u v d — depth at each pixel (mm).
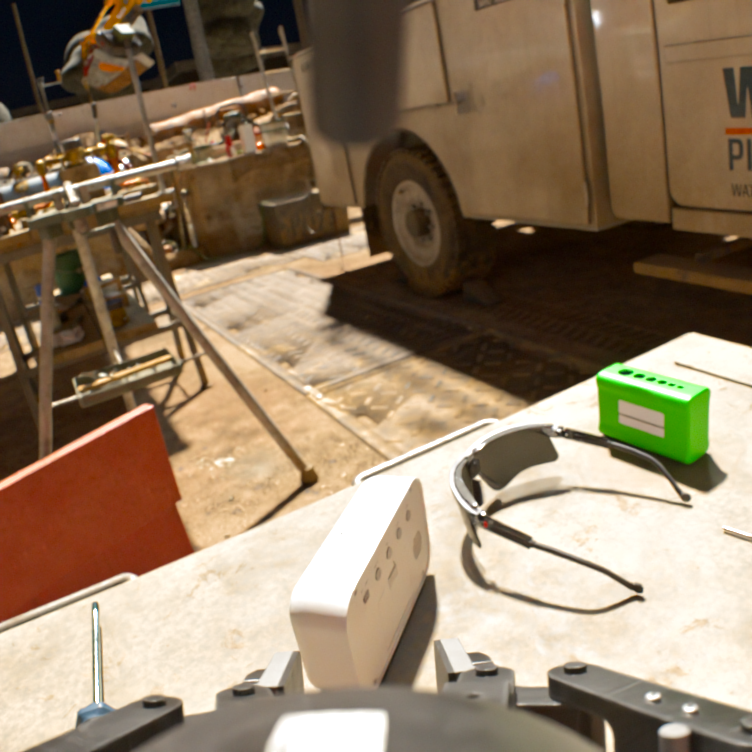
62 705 434
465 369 2611
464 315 3246
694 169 1911
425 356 2818
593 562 485
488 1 2367
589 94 2183
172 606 523
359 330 3305
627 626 420
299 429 2389
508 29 2337
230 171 5959
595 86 2187
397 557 444
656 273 2090
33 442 2732
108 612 527
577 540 512
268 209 5868
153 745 55
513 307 3227
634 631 414
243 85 12072
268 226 6051
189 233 6562
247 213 6170
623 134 2102
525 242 4472
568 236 4427
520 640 428
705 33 1703
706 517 504
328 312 3700
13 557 1182
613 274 3450
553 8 2113
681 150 1927
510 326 2986
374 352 2974
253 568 555
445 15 2615
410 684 411
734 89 1694
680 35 1775
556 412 715
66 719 422
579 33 2101
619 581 442
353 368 2839
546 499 572
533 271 3766
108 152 2672
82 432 2736
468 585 489
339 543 413
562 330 2826
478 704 57
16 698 445
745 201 1795
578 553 498
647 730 106
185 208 6148
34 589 1224
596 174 2285
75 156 2591
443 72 2781
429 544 509
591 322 2853
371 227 4041
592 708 120
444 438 744
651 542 491
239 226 6124
